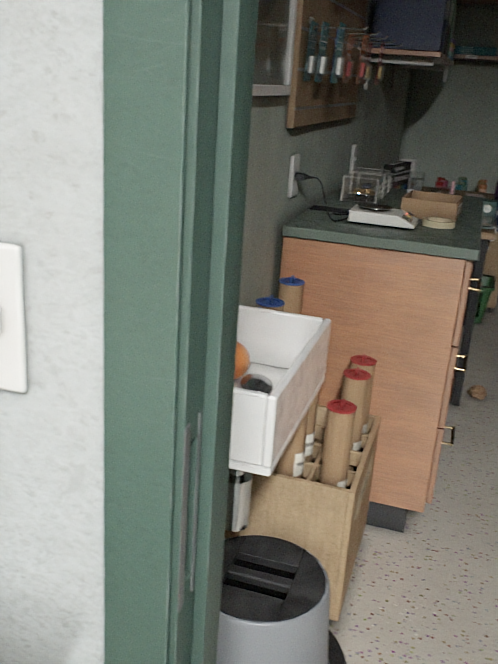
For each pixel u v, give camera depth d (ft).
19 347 1.855
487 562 6.979
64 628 2.146
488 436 9.521
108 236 1.686
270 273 6.782
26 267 1.805
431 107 15.541
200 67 1.535
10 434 1.983
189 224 1.641
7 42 1.640
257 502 5.799
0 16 1.626
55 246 1.763
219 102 1.664
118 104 1.581
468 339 10.035
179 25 1.491
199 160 1.615
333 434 5.522
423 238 6.530
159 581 1.953
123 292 1.719
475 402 10.527
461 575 6.767
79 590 2.082
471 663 5.738
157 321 1.715
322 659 4.496
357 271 6.638
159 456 1.830
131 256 1.684
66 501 1.996
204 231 1.719
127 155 1.611
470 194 12.819
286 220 7.048
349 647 5.814
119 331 1.754
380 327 6.733
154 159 1.595
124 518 1.924
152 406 1.791
